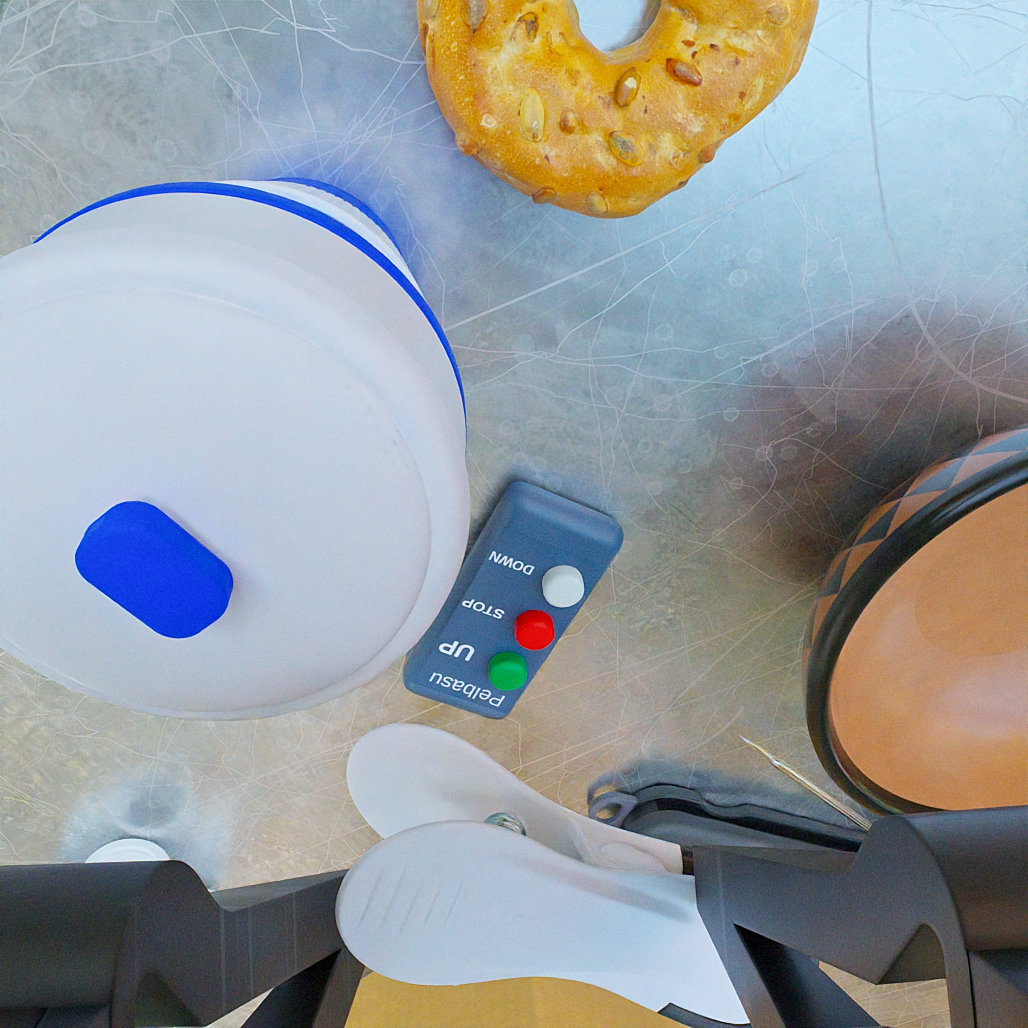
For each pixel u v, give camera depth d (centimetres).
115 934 7.1
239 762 33.2
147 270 11.2
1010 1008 6.3
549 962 12.8
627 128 19.4
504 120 19.2
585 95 19.3
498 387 25.5
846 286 24.4
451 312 24.3
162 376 11.4
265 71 20.9
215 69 20.8
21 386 11.4
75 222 13.0
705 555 29.2
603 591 29.7
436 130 21.8
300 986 11.7
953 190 23.2
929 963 8.1
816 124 22.1
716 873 13.0
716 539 28.8
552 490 27.5
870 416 26.7
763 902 11.2
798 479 27.8
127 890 7.4
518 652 29.1
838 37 21.1
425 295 24.0
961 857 7.3
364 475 12.4
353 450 12.2
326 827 35.5
